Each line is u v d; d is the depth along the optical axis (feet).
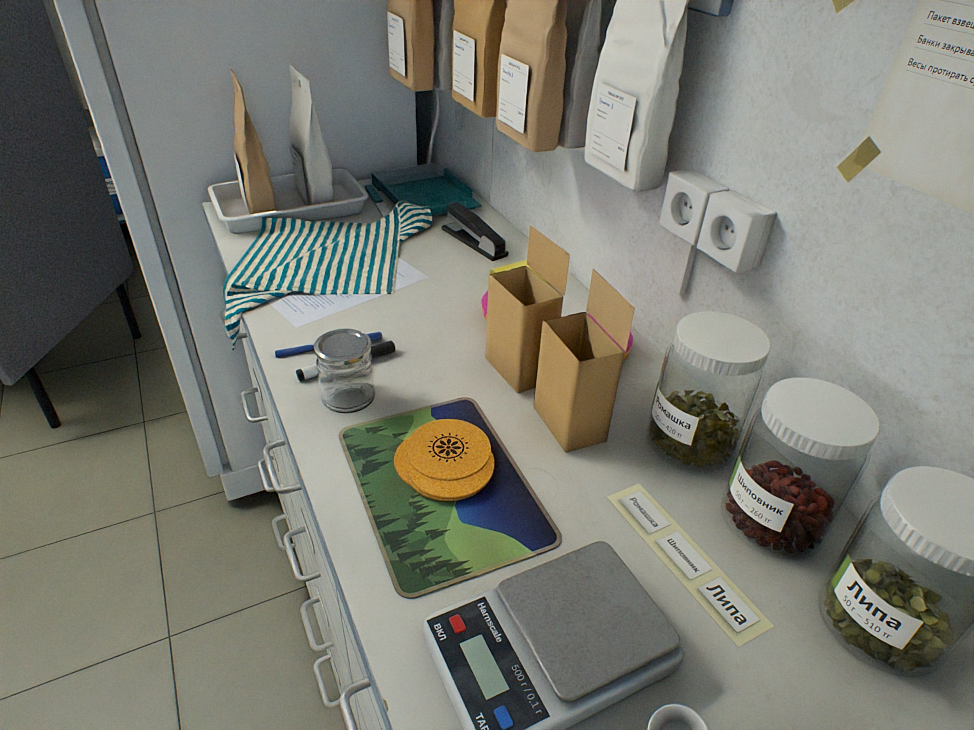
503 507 2.256
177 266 4.520
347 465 2.399
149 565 5.467
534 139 2.882
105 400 7.082
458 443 2.431
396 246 3.711
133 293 8.806
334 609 3.077
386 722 1.712
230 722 4.502
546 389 2.538
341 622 2.888
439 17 3.479
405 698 1.739
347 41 4.195
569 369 2.310
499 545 2.129
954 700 1.786
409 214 3.961
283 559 5.549
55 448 6.497
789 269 2.296
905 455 2.074
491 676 1.703
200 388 5.176
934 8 1.697
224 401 5.293
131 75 3.794
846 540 2.199
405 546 2.115
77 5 3.518
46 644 4.907
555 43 2.690
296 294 3.325
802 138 2.127
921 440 2.014
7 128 5.640
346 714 2.175
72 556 5.516
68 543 5.618
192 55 3.870
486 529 2.179
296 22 4.010
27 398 7.071
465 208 3.842
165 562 5.494
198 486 6.161
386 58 4.358
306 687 4.704
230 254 3.637
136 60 3.765
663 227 2.834
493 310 2.741
